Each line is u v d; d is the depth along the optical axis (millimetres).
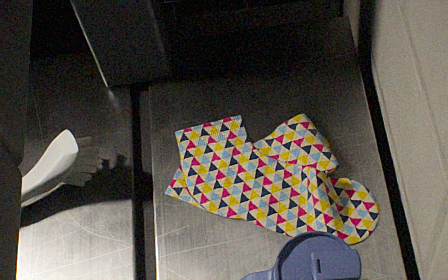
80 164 938
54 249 903
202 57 1028
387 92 907
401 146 862
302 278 746
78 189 942
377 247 864
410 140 805
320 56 1010
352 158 926
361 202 892
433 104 678
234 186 917
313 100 975
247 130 962
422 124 735
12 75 343
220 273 867
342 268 735
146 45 948
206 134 961
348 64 999
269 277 761
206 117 978
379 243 867
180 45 1043
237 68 1013
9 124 330
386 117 938
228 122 968
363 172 915
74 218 922
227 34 1044
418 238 833
